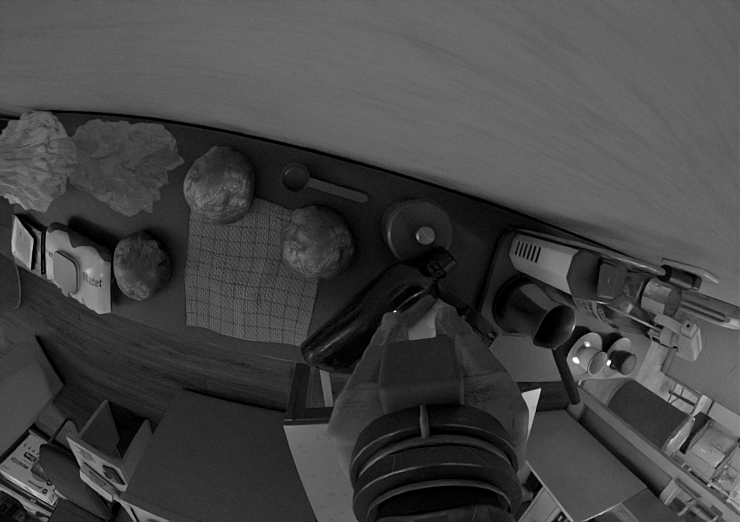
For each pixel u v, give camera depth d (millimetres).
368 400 121
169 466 619
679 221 169
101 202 258
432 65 86
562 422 1685
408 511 70
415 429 91
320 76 112
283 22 68
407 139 203
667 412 1614
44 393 474
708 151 71
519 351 556
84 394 770
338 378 1280
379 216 417
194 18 58
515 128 125
